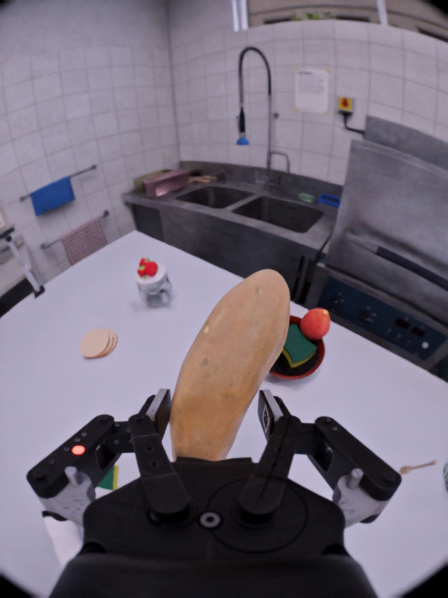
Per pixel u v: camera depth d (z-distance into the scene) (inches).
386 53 14.90
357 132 32.54
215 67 40.13
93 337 21.46
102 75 33.86
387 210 19.46
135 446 2.54
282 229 36.33
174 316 24.49
